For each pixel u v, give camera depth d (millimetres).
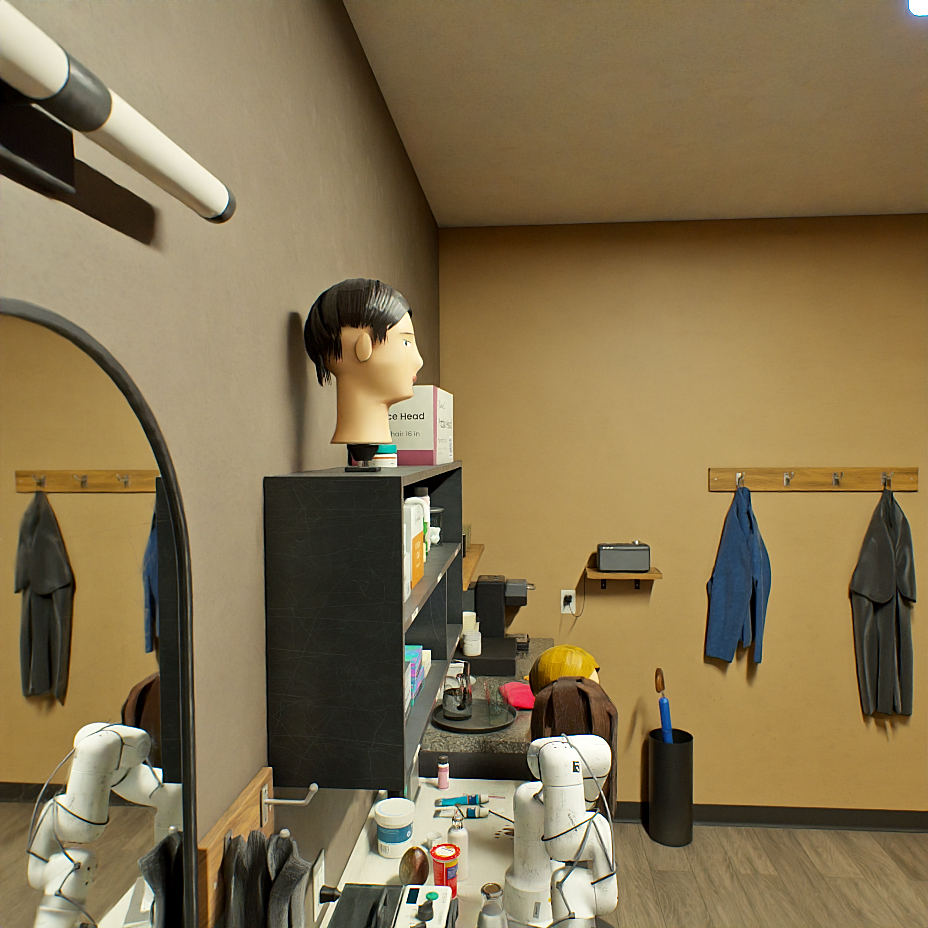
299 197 1449
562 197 3237
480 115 2423
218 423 1068
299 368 1445
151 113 882
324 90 1629
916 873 3246
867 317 3530
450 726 2494
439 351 3688
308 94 1510
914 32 1947
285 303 1363
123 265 820
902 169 2930
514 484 3691
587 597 3682
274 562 1249
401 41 1975
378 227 2207
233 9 1128
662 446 3627
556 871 1422
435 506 2316
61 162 682
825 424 3563
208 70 1039
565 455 3666
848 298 3534
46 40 555
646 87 2239
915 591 3429
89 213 757
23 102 612
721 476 3591
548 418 3667
